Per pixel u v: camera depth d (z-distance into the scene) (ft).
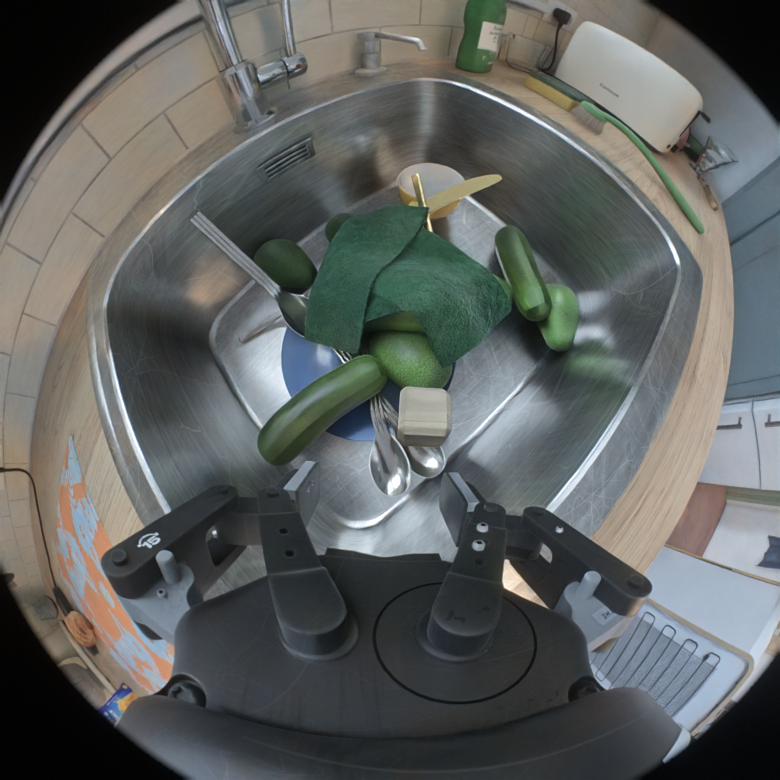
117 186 0.283
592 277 0.876
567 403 0.582
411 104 0.649
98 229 0.323
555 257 0.970
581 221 0.732
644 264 0.609
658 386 0.390
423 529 0.614
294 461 0.880
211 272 0.747
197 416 0.596
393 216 0.798
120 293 0.417
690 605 0.851
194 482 0.435
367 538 0.777
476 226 1.045
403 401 0.721
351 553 0.191
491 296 0.803
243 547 0.229
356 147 0.737
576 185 0.629
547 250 0.978
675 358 0.401
